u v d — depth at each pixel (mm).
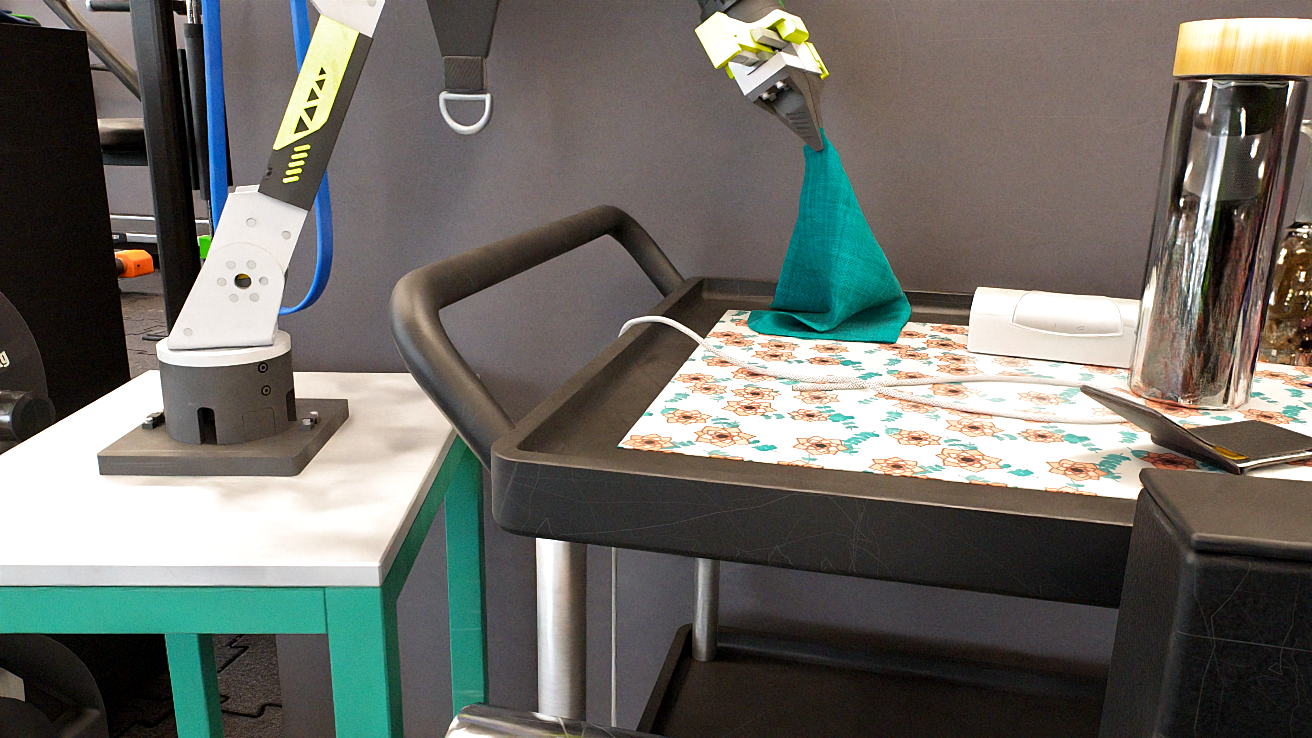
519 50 946
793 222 929
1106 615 959
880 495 408
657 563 1056
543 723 332
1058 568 396
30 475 698
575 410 546
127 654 1708
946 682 942
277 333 775
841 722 878
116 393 890
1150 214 858
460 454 876
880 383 623
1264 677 251
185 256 1984
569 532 443
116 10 2490
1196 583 248
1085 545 392
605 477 432
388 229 1026
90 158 1541
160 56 1879
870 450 511
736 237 945
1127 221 864
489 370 1041
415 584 1134
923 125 881
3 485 680
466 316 1031
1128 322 676
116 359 1628
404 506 660
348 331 1068
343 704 604
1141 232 863
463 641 1020
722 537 426
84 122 1524
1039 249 886
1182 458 510
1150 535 277
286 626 590
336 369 1083
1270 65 532
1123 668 293
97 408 847
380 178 1013
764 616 1043
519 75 952
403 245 1027
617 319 994
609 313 995
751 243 944
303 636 1190
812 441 523
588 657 1106
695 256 959
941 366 679
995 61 854
